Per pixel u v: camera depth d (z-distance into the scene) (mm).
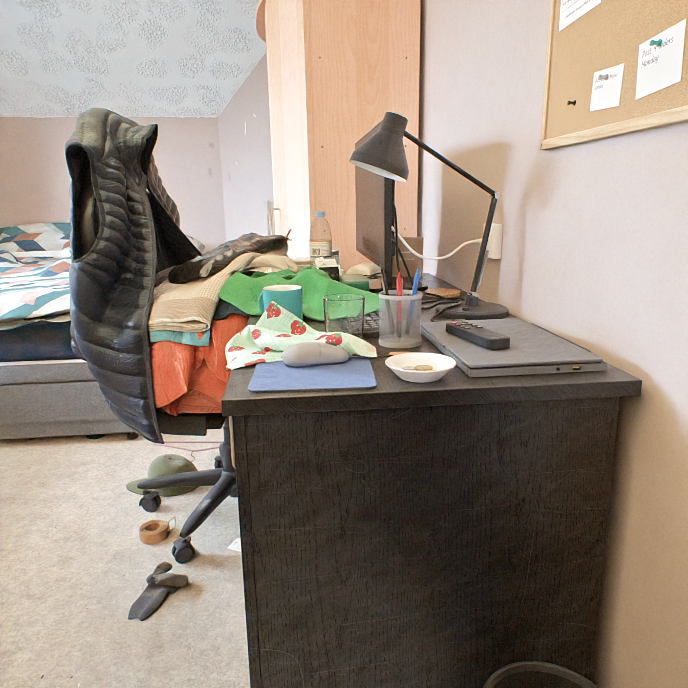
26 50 3505
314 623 931
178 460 2111
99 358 1442
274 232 2528
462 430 873
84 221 1502
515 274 1377
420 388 838
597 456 906
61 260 3122
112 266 1434
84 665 1306
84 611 1477
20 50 3503
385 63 2155
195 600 1508
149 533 1754
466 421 870
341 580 917
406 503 894
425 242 2274
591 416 888
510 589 951
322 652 946
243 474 857
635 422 916
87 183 1534
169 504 1989
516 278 1372
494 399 844
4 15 3313
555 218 1160
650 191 856
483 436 879
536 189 1244
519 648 982
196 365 1460
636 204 891
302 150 2243
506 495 908
